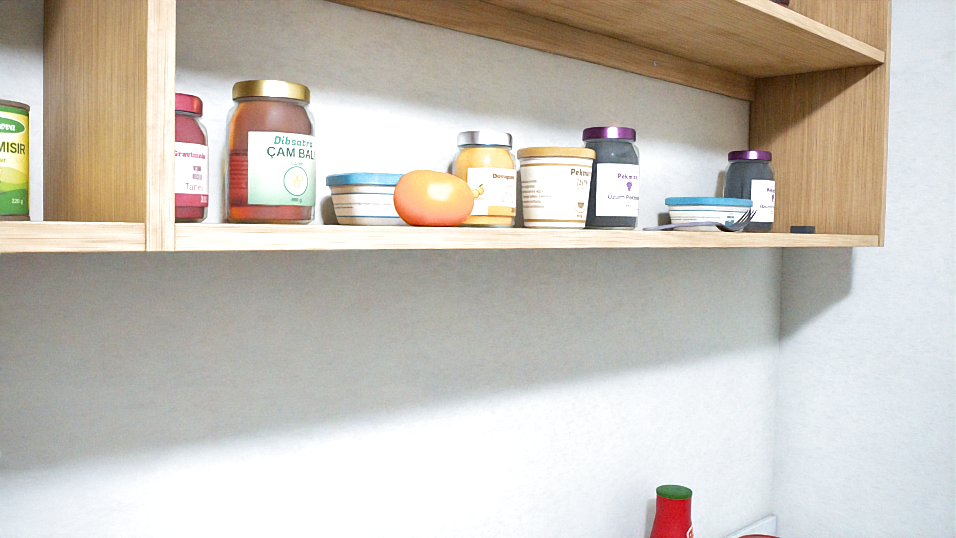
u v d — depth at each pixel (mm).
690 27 1068
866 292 1428
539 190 944
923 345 1358
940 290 1336
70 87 594
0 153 552
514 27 1004
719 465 1425
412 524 950
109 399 705
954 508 1325
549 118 1074
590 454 1172
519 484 1072
